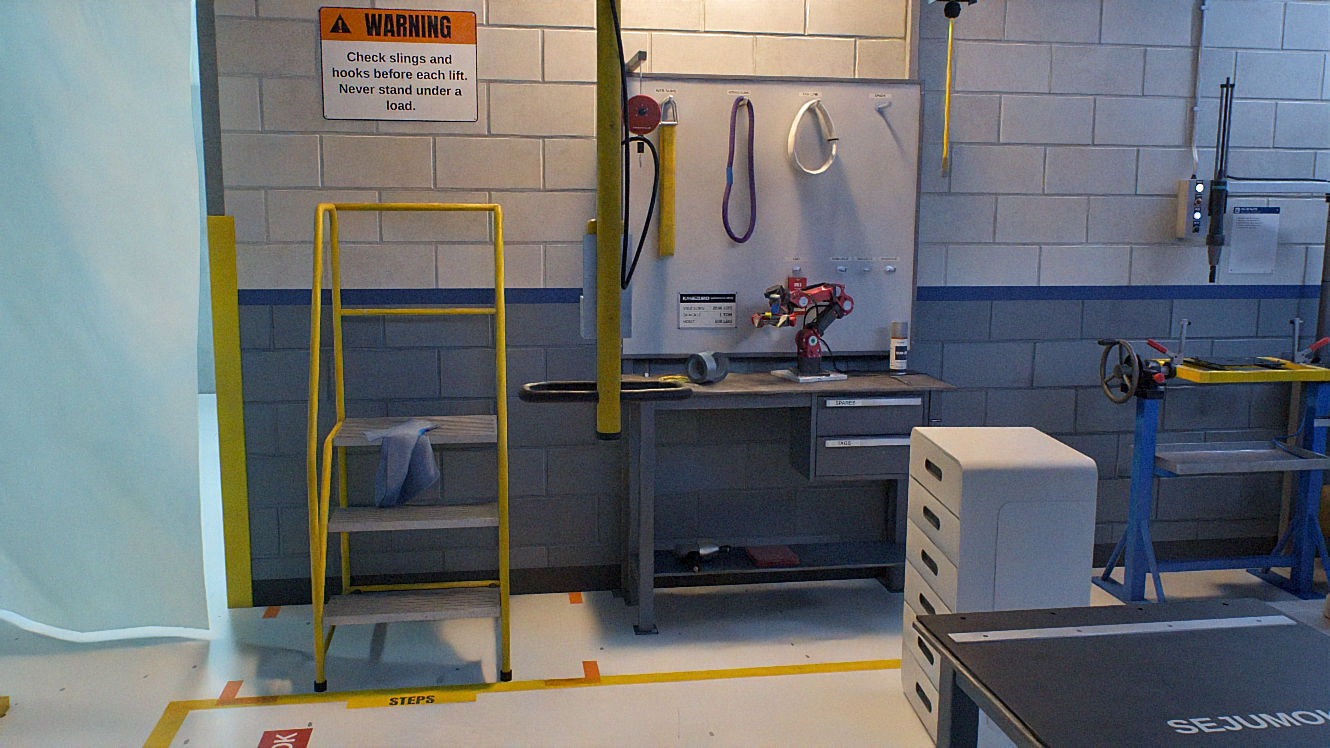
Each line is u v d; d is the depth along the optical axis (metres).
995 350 4.664
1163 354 4.787
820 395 4.092
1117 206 4.653
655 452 4.503
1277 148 4.730
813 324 4.283
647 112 3.874
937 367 4.636
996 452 3.144
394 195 4.197
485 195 4.248
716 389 4.024
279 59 4.063
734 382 4.182
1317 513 4.526
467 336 4.317
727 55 4.311
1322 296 4.733
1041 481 3.029
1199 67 4.598
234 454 4.242
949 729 1.767
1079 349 4.723
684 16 4.263
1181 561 4.483
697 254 4.341
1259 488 4.957
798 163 4.260
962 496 3.024
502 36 4.171
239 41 4.033
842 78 4.322
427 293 4.269
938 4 4.408
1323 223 4.811
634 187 4.264
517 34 4.178
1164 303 4.752
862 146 4.378
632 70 4.142
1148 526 4.416
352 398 4.285
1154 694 1.539
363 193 4.178
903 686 3.615
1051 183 4.593
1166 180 4.669
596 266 2.274
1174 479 4.885
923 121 4.397
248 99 4.067
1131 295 4.722
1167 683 1.574
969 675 1.610
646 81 4.212
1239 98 4.669
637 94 4.214
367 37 4.096
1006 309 4.645
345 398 4.281
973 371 4.663
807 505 4.638
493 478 4.416
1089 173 4.612
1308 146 4.746
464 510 3.895
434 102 4.167
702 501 4.565
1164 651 1.687
